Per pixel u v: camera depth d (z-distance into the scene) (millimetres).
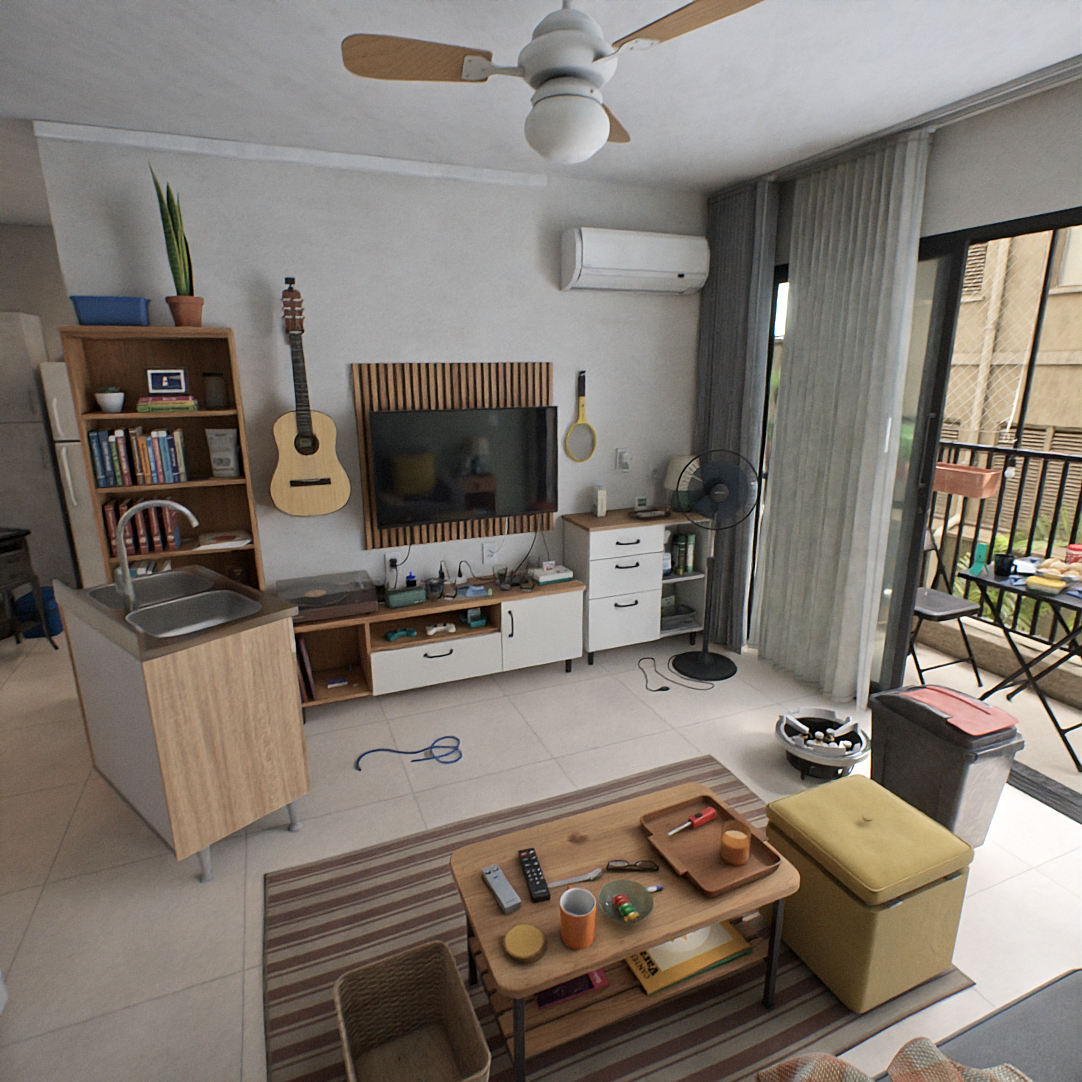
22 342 4149
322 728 3120
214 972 1867
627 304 3626
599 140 1501
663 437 3919
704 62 2059
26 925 2029
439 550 3551
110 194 2654
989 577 2951
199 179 2754
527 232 3324
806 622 3423
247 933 1995
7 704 3363
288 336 3023
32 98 2298
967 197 2571
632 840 1769
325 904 2091
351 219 3007
